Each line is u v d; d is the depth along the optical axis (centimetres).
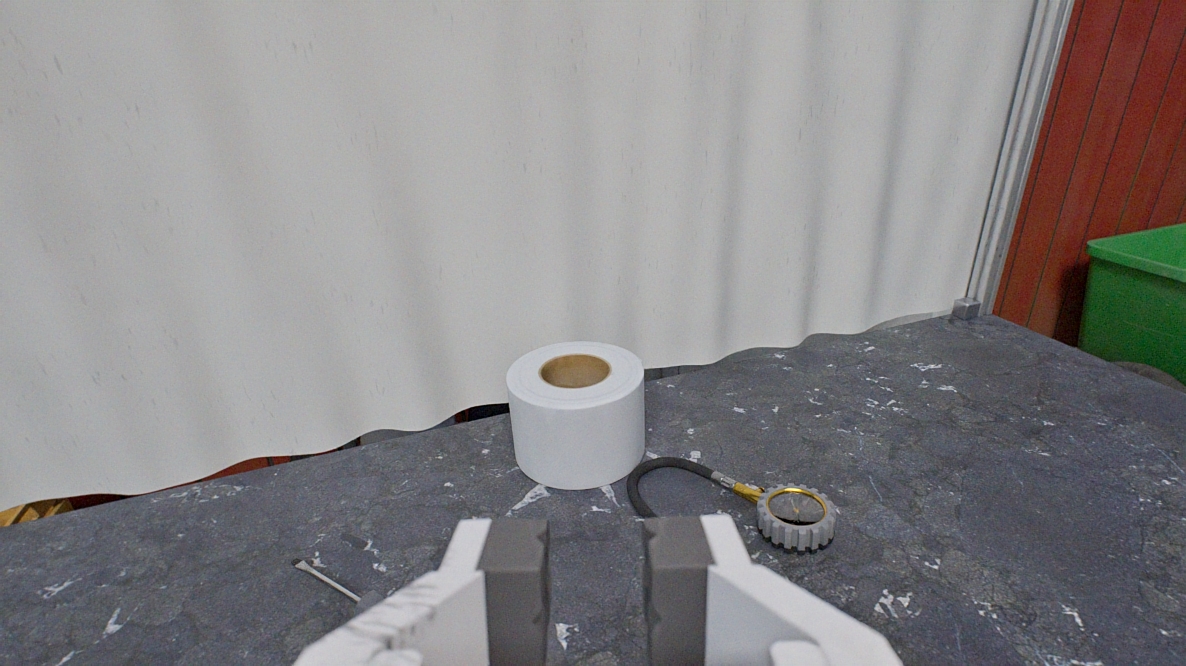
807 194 84.3
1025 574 53.8
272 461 146.0
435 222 70.8
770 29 73.9
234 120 59.3
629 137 74.0
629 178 76.3
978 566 54.8
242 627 51.9
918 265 99.3
